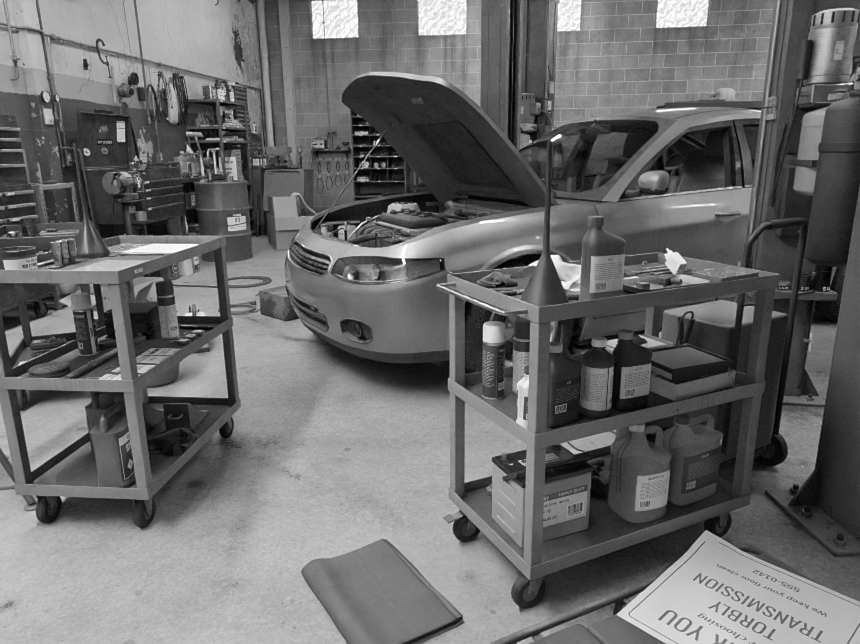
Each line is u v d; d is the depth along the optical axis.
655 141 3.671
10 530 2.158
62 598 1.826
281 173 9.129
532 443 1.577
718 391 1.919
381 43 11.052
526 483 1.633
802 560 1.951
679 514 1.952
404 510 2.241
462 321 1.895
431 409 3.104
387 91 3.562
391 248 3.019
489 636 1.661
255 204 9.434
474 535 2.056
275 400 3.241
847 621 1.556
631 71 10.770
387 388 3.384
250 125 10.485
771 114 2.920
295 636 1.670
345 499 2.316
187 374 3.636
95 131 6.226
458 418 1.969
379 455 2.645
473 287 1.748
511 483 1.801
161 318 2.506
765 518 2.170
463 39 10.904
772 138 2.935
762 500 2.280
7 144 4.516
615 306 1.582
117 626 1.715
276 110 11.522
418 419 2.992
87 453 2.397
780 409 2.397
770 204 2.944
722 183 4.096
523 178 3.366
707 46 10.560
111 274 1.892
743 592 1.658
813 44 2.650
